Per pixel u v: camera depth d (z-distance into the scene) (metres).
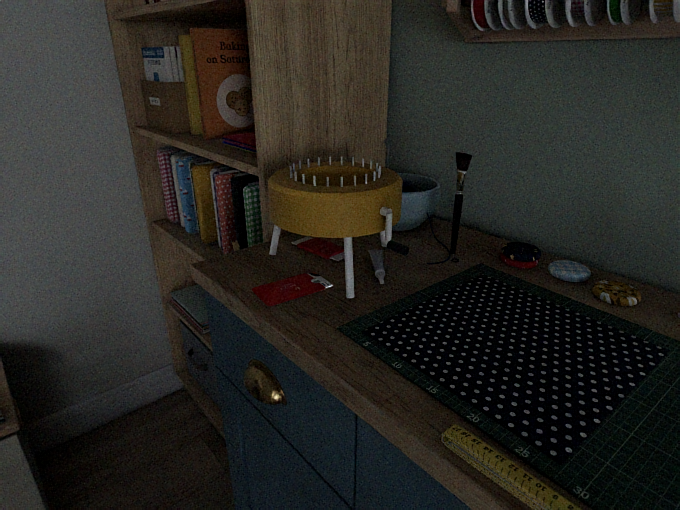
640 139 0.641
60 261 1.339
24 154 1.200
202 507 1.289
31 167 1.219
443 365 0.487
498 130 0.802
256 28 0.716
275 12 0.729
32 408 1.419
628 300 0.601
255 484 0.855
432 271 0.706
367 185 0.612
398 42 0.917
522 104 0.757
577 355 0.502
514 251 0.713
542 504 0.329
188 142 1.083
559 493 0.349
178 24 1.322
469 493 0.363
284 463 0.692
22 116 1.172
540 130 0.746
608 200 0.695
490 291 0.638
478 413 0.423
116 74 1.282
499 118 0.795
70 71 1.209
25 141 1.192
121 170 1.371
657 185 0.640
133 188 1.411
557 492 0.350
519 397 0.441
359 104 0.906
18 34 1.116
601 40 0.645
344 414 0.512
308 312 0.595
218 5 0.871
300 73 0.794
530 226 0.805
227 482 1.364
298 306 0.609
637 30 0.595
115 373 1.565
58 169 1.262
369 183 0.621
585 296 0.632
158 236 1.483
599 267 0.732
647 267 0.678
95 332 1.474
